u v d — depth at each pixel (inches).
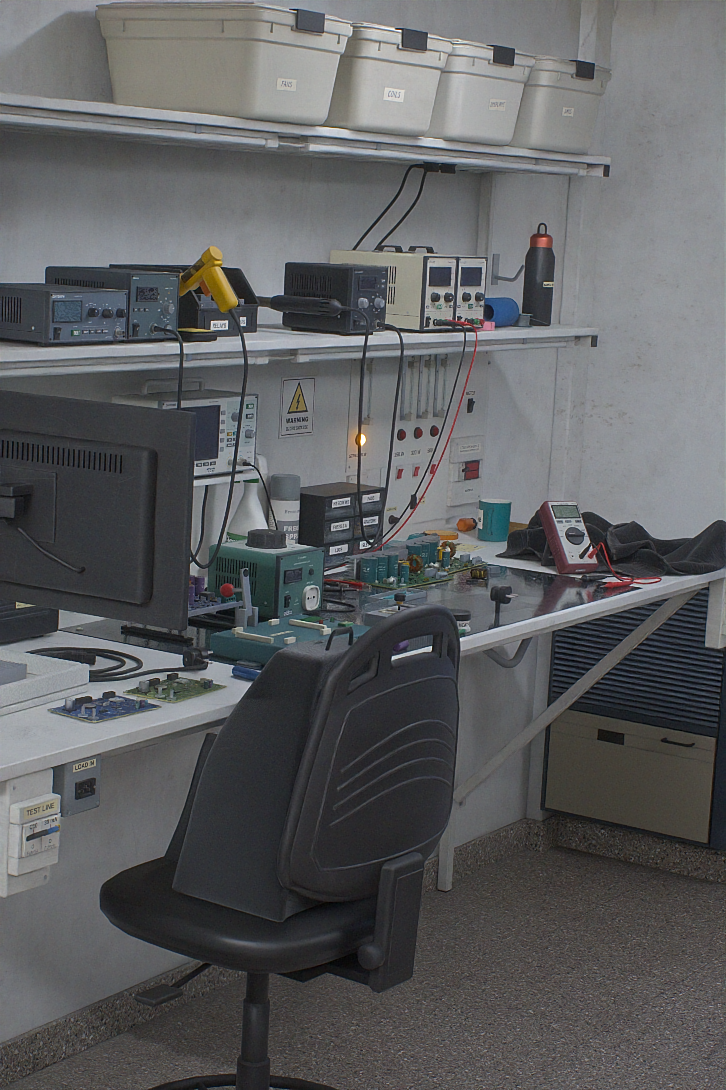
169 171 171.07
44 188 159.08
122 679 137.55
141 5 156.01
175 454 114.90
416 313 180.43
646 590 181.97
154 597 116.60
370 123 166.86
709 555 192.71
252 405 168.57
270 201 182.98
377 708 123.07
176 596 115.86
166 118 147.62
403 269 180.71
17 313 142.77
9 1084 168.30
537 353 226.33
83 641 148.79
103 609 118.44
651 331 227.89
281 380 183.20
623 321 229.57
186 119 149.46
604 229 229.73
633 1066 178.61
